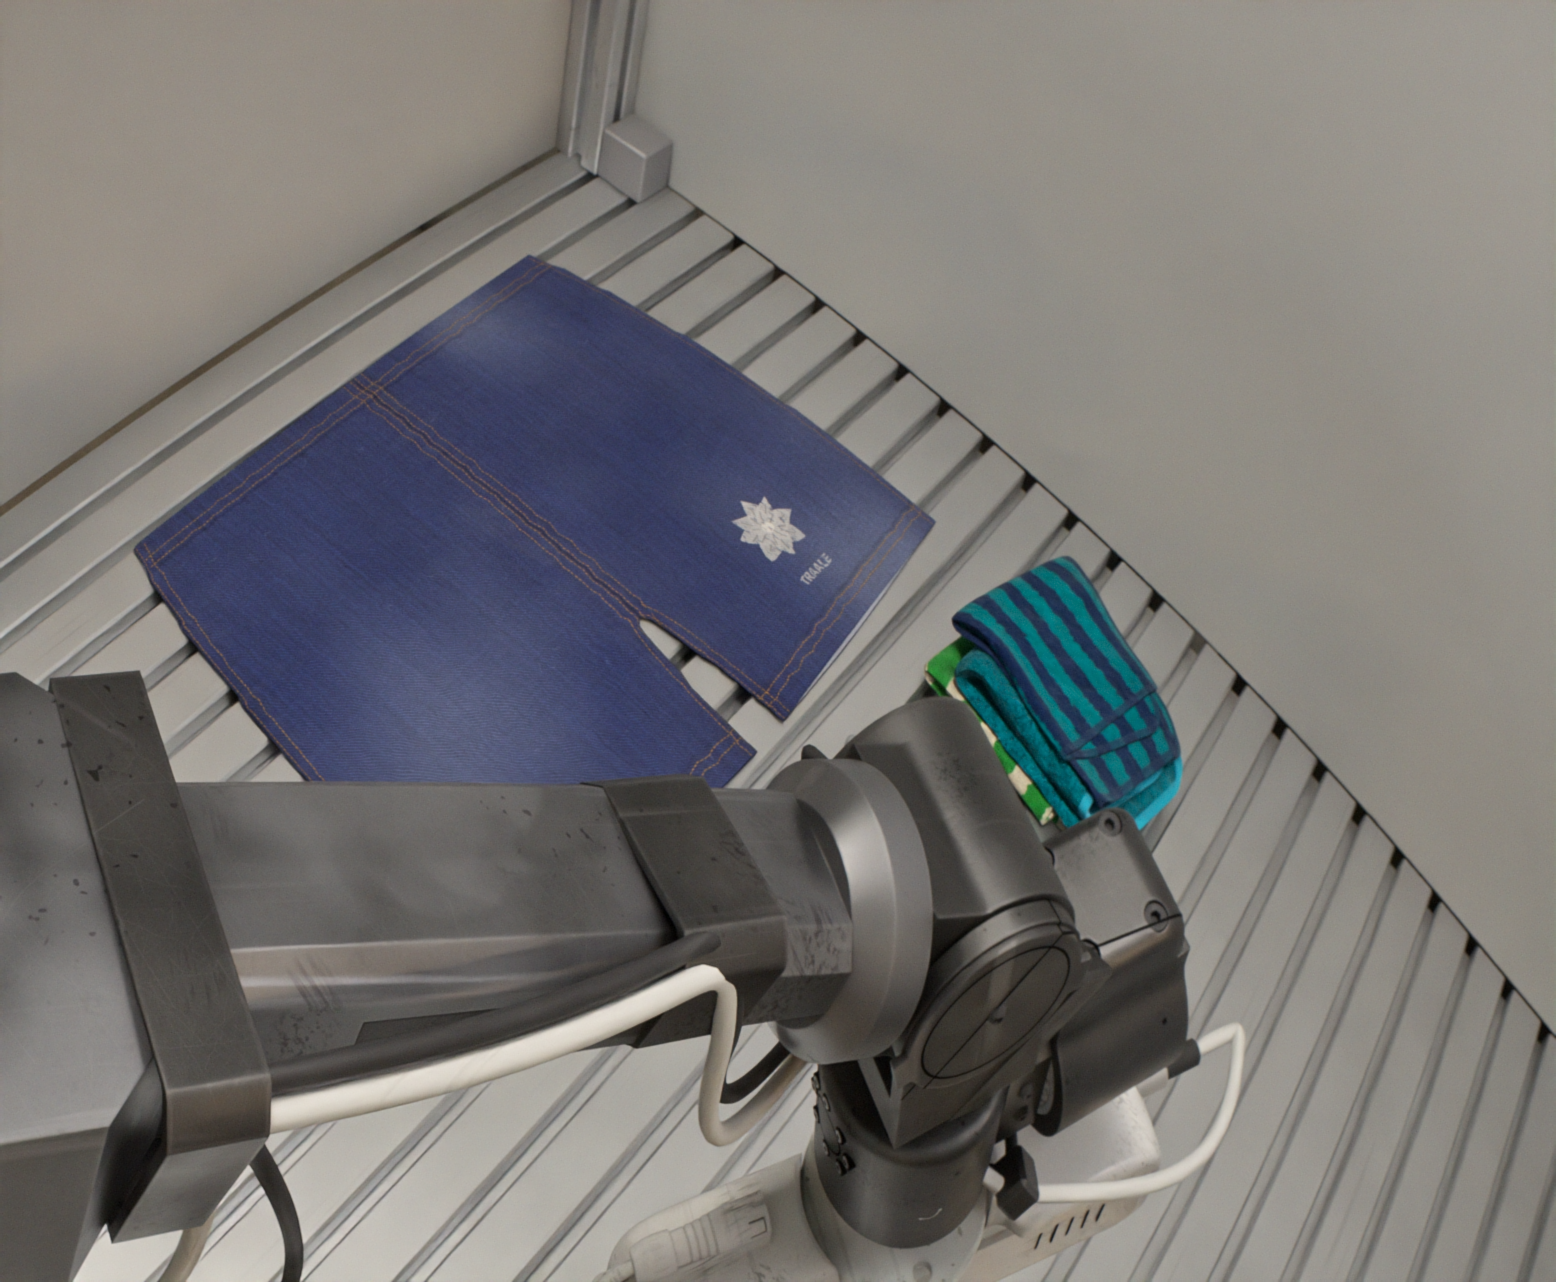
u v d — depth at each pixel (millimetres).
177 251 915
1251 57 708
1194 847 863
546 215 1090
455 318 1022
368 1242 729
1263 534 868
